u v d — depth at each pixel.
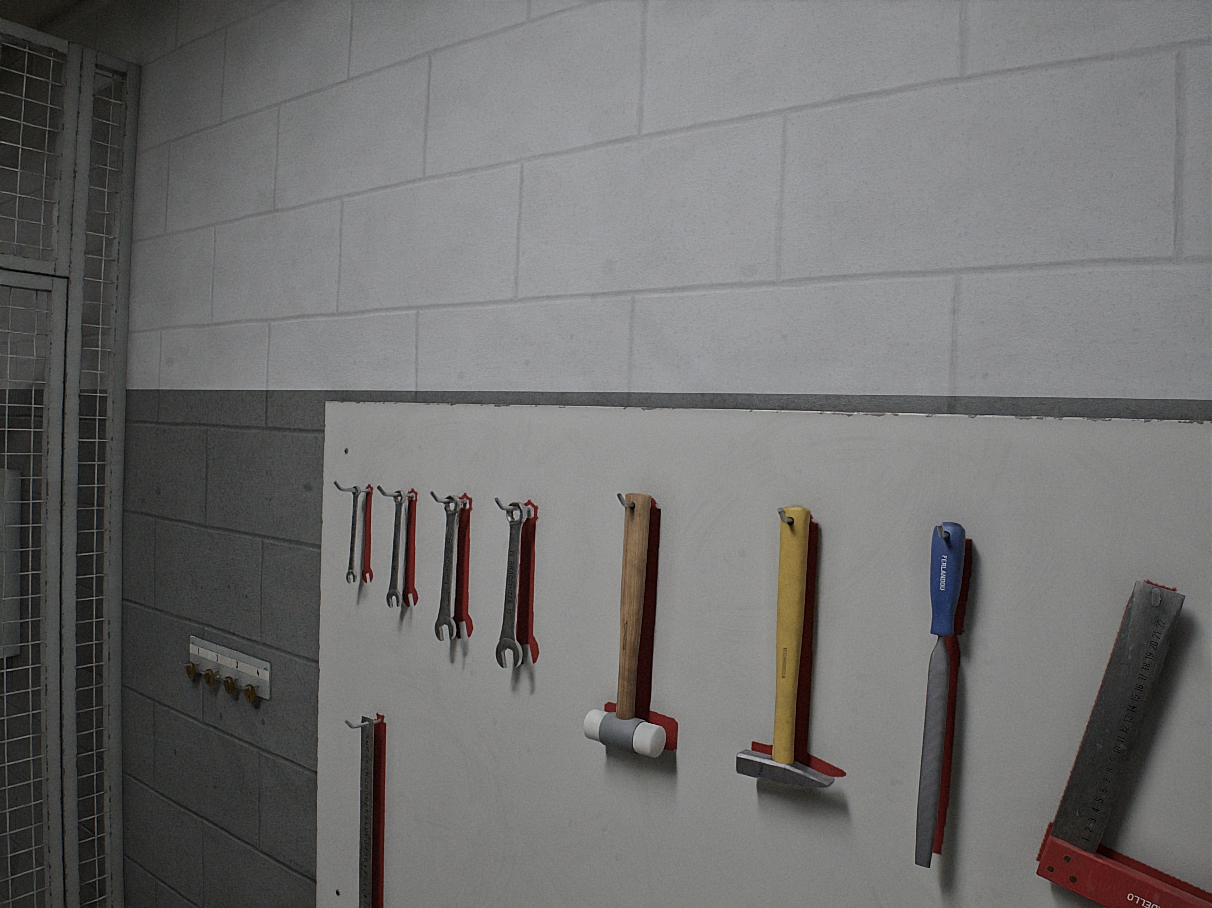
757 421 0.967
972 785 0.831
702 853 1.005
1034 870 0.796
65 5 2.069
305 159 1.497
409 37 1.344
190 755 1.719
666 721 1.034
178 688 1.744
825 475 0.921
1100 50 0.791
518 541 1.129
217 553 1.654
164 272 1.778
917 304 0.894
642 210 1.091
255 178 1.586
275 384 1.543
